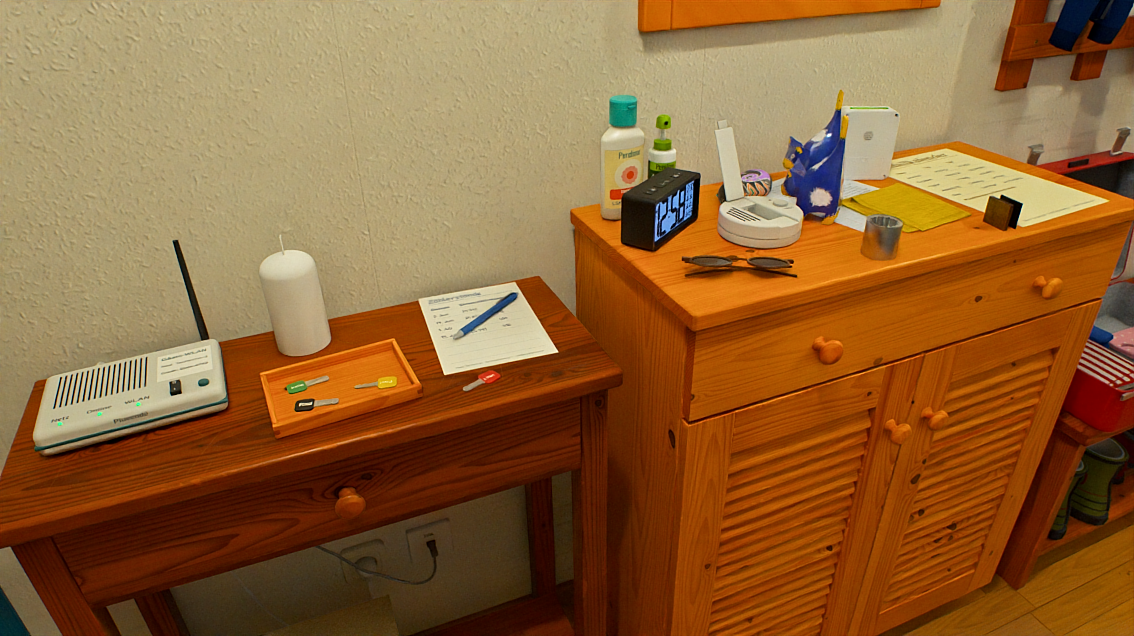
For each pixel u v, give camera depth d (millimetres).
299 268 904
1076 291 1110
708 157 1183
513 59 990
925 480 1205
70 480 755
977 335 1069
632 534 1175
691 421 917
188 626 1222
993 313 1050
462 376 903
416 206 1034
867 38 1193
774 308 860
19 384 937
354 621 1168
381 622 1165
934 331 1014
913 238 977
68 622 795
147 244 920
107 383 842
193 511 787
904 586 1360
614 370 905
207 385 834
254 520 822
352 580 1292
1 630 1078
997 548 1425
